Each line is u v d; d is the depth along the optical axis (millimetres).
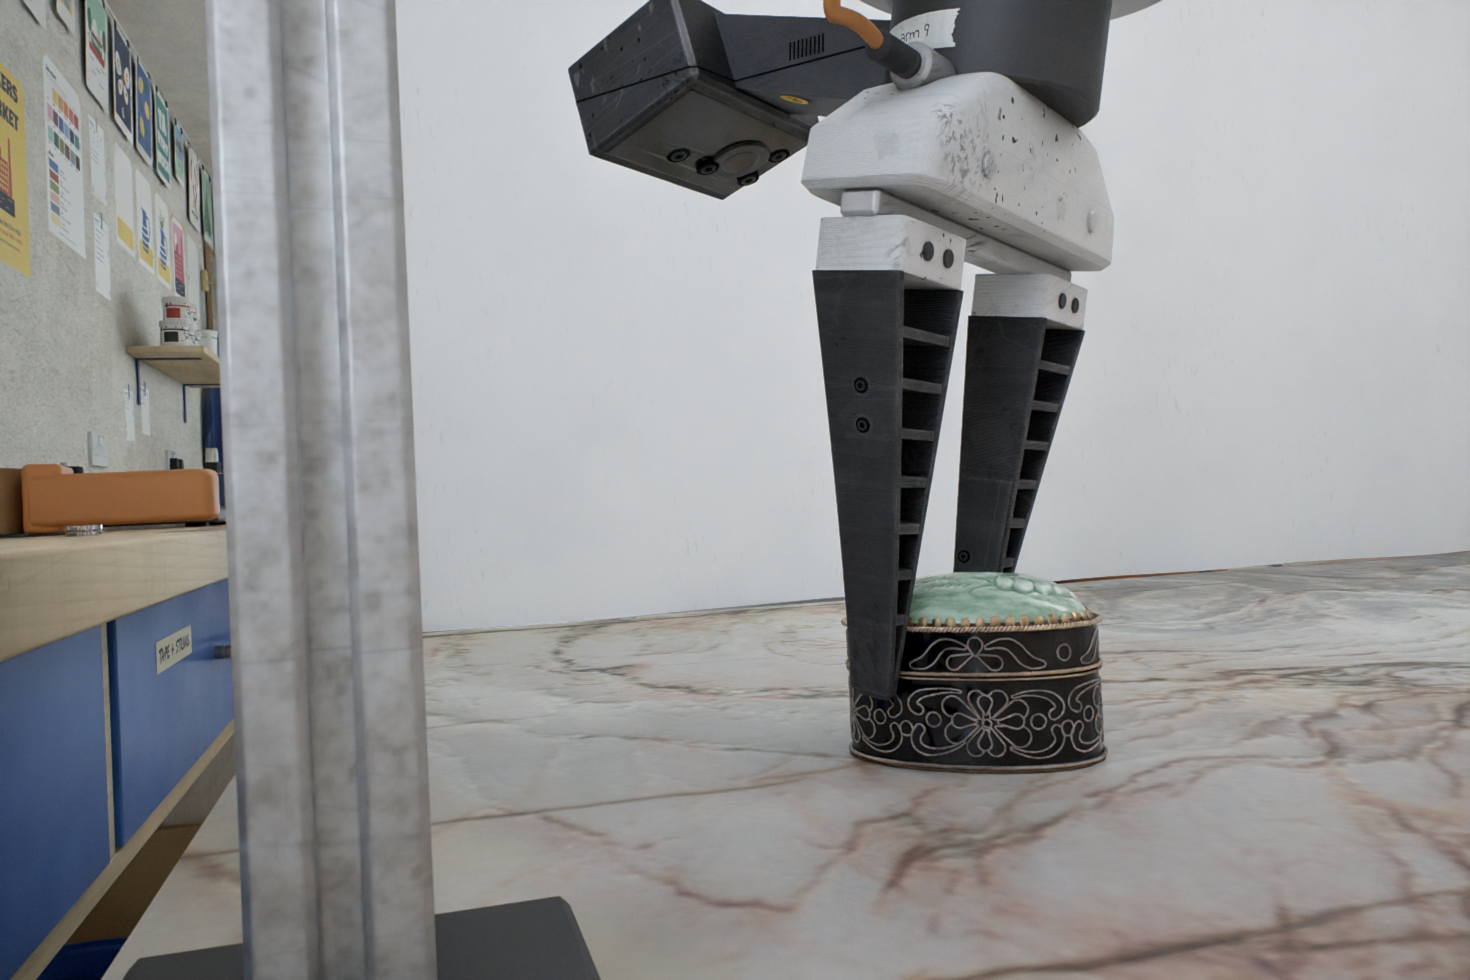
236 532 117
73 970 1079
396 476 122
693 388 685
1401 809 224
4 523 772
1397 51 843
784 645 505
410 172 637
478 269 645
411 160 638
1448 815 219
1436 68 858
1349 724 299
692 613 662
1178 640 464
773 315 708
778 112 337
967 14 260
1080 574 771
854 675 274
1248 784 247
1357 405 832
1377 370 832
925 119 233
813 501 716
